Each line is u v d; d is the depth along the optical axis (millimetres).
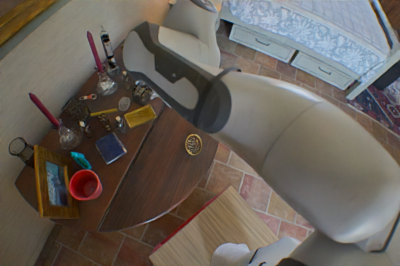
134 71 309
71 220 689
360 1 2073
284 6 1657
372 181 125
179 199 785
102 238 1281
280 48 2149
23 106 681
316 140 154
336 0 1855
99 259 1218
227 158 1669
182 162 853
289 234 1459
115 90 962
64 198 662
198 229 777
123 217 725
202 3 337
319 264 157
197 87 211
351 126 153
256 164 203
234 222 806
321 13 1640
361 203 125
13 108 637
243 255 547
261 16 1809
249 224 810
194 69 215
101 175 780
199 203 1482
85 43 887
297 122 168
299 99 181
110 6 930
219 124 206
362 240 147
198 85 210
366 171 129
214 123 206
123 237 1307
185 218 1421
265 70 2192
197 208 1464
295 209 177
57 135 823
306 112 170
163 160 845
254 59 2249
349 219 130
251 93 195
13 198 765
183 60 230
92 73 1044
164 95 257
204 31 342
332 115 162
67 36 759
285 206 1554
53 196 609
